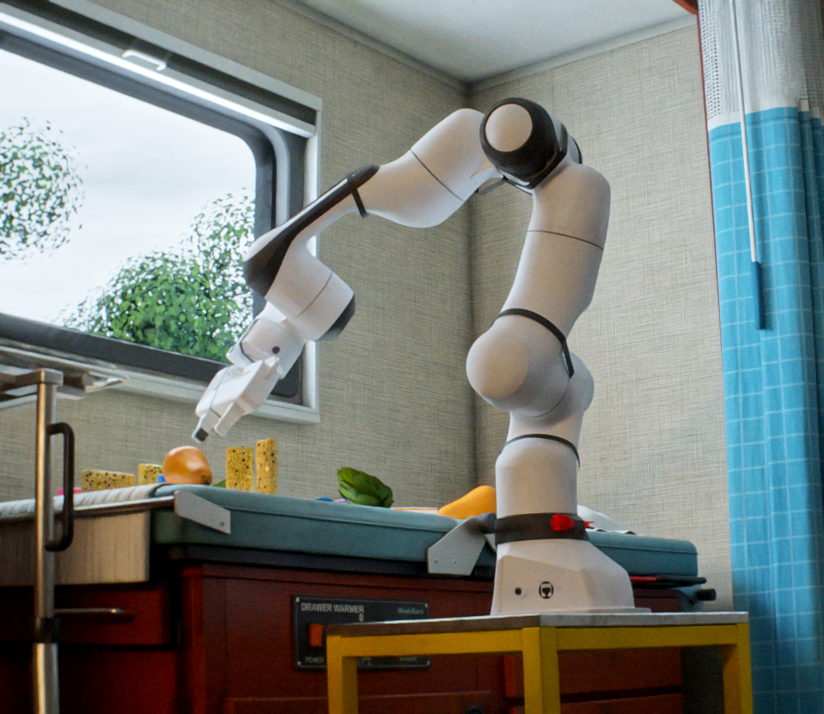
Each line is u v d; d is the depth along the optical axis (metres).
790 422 2.793
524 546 1.867
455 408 3.421
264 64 3.055
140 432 2.592
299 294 2.057
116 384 1.828
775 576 2.733
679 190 3.272
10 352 1.644
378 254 3.279
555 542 1.858
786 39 3.014
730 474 2.872
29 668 2.003
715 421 3.107
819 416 2.821
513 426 1.995
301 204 3.085
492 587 2.324
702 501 3.087
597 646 1.686
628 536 2.657
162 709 1.816
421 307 3.379
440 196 2.046
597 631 1.692
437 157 2.036
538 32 3.411
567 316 1.937
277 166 3.078
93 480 1.990
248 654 1.854
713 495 3.075
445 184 2.041
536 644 1.612
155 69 2.722
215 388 2.161
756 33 3.057
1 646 2.055
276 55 3.093
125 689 1.866
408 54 3.500
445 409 3.388
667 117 3.328
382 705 2.027
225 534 1.811
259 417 2.867
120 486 2.019
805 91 2.992
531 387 1.883
